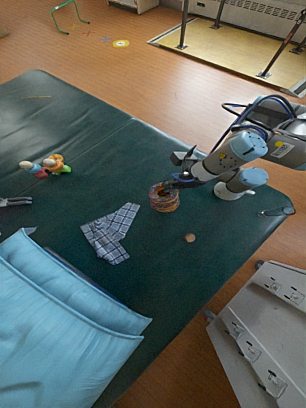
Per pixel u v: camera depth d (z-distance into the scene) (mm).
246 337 593
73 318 316
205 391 819
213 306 948
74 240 637
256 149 228
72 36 2063
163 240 622
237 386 503
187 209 664
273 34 1798
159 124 1469
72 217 671
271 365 467
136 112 1536
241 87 1594
